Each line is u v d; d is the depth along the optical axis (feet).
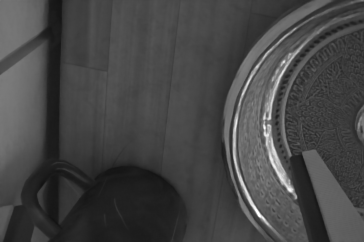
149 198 1.310
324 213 0.240
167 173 1.397
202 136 1.331
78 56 1.319
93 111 1.372
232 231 1.424
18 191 1.388
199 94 1.287
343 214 0.237
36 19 1.285
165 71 1.283
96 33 1.283
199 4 1.199
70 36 1.302
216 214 1.414
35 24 1.286
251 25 1.191
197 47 1.241
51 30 1.414
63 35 1.306
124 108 1.348
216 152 1.340
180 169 1.383
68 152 1.441
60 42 1.448
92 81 1.338
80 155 1.436
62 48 1.321
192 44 1.241
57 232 1.207
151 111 1.335
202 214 1.424
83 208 1.261
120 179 1.347
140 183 1.340
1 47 1.157
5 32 1.159
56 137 1.561
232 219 1.409
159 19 1.234
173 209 1.351
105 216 1.215
